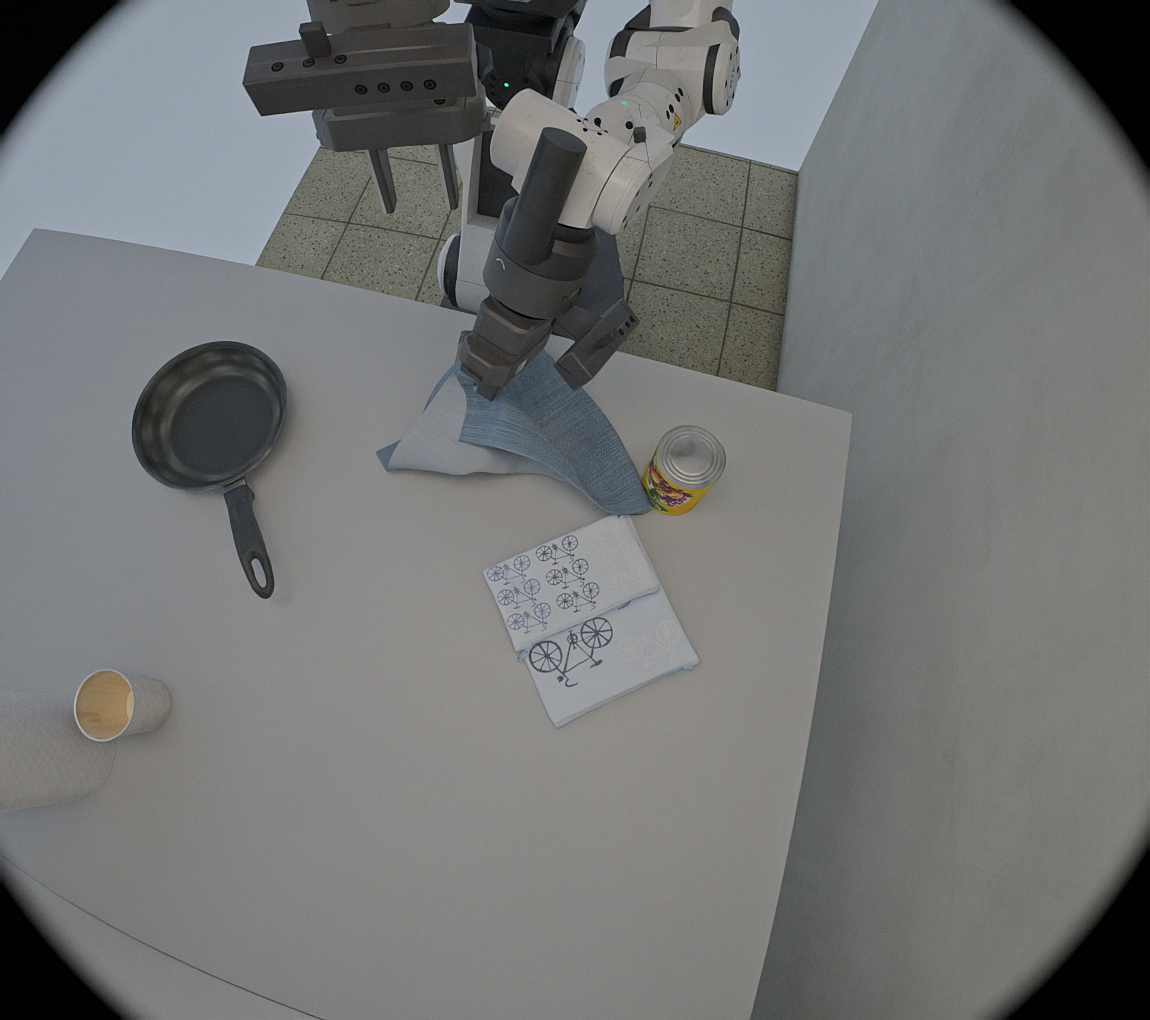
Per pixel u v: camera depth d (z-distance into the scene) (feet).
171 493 2.283
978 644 1.968
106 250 2.633
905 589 2.539
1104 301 1.638
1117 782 1.247
